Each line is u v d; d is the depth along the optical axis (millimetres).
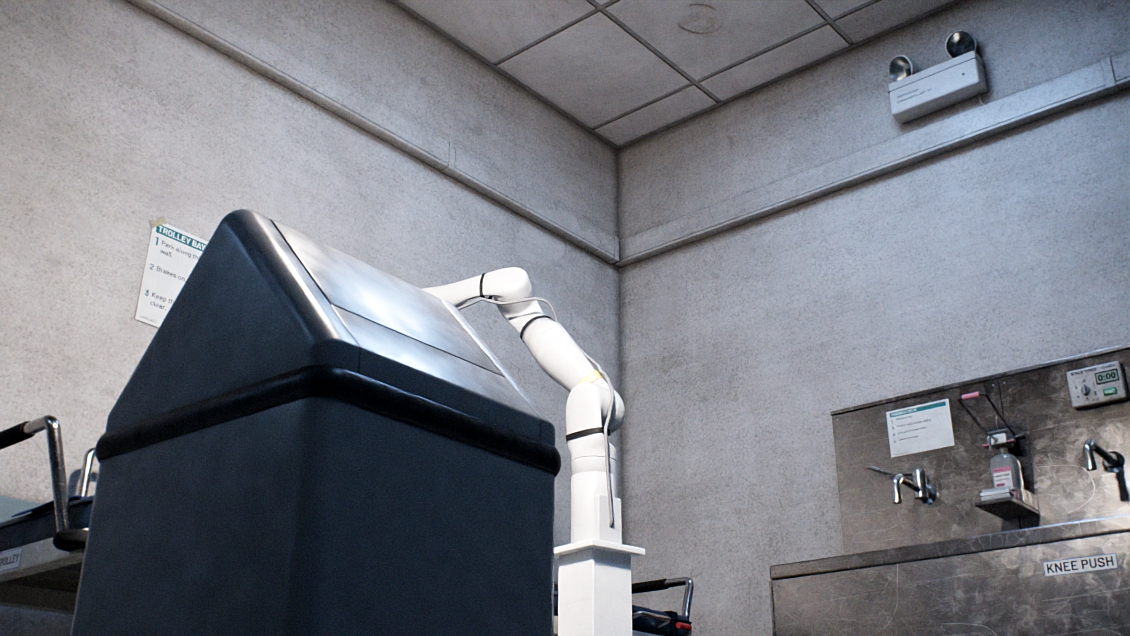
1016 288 3642
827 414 3945
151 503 1130
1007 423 3444
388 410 1076
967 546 2927
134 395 1216
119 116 3115
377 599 1014
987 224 3775
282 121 3566
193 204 3228
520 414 1237
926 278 3860
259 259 1153
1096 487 3223
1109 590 2683
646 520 4308
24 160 2868
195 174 3260
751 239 4396
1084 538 2754
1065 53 3783
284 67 3565
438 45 4259
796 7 4145
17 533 2174
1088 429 3286
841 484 3740
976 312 3705
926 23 4178
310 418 1021
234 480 1057
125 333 2961
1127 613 2643
